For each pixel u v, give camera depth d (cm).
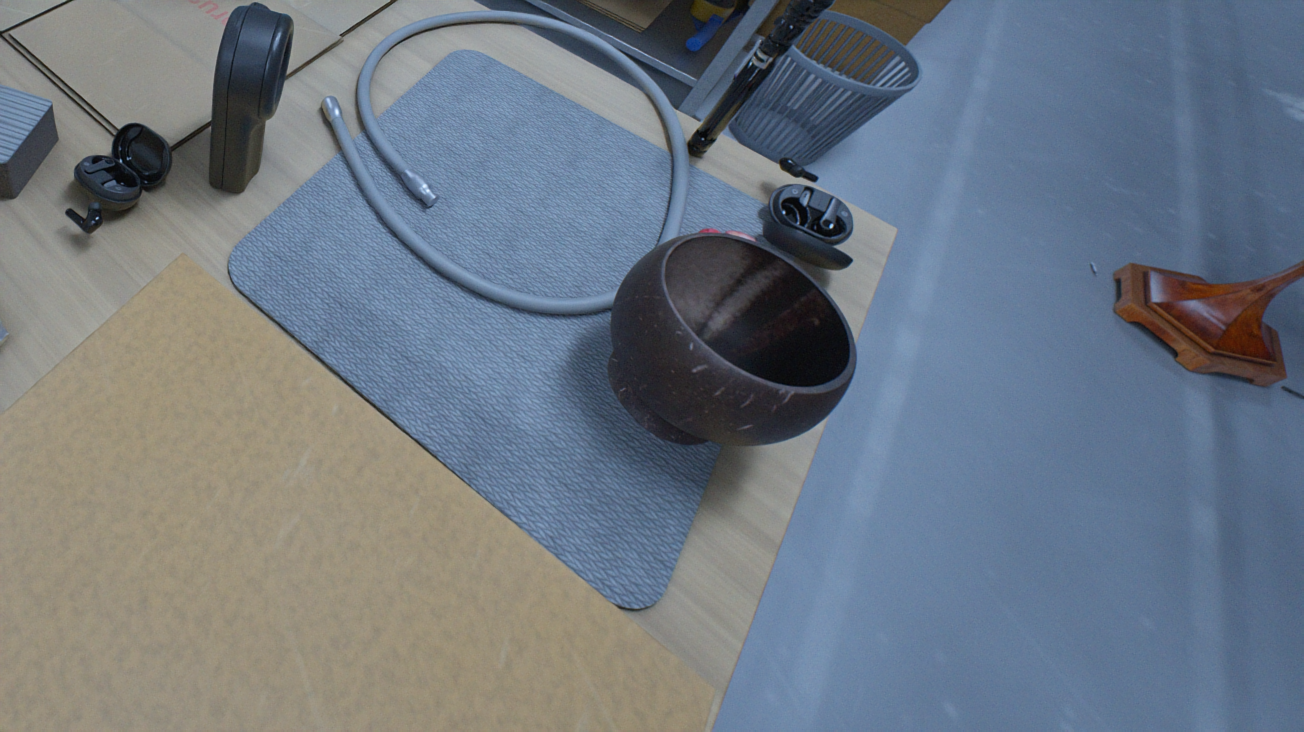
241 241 48.3
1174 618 99.5
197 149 54.3
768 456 40.5
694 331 42.9
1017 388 122.8
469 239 49.5
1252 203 157.7
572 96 61.2
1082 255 144.4
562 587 27.0
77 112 56.3
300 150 54.8
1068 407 120.8
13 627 25.1
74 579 26.3
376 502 28.7
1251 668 95.9
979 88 180.6
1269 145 171.9
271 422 30.7
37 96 51.6
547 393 42.0
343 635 25.6
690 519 37.6
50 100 51.4
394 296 46.0
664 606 35.0
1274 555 106.2
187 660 24.8
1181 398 123.3
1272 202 158.3
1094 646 96.5
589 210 52.0
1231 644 97.7
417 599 26.5
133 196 48.6
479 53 64.1
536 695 24.7
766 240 51.1
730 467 39.9
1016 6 208.9
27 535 27.2
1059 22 204.3
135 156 52.4
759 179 55.6
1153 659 95.9
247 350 33.0
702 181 54.7
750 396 33.3
